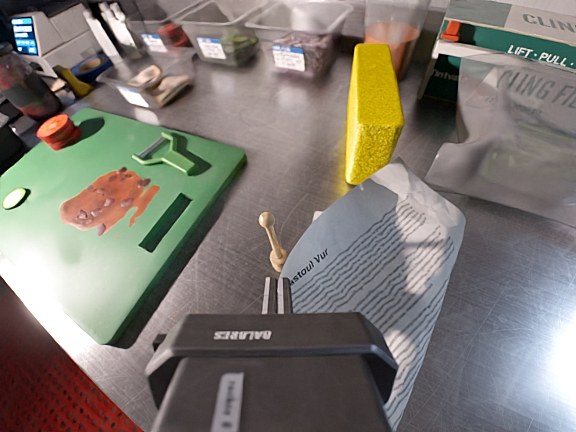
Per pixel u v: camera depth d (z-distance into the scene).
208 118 0.427
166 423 0.068
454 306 0.226
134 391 0.209
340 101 0.419
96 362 0.225
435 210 0.248
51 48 0.570
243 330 0.105
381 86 0.262
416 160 0.330
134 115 0.460
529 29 0.273
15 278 0.285
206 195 0.313
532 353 0.196
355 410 0.074
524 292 0.224
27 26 0.533
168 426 0.067
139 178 0.342
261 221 0.173
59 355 1.040
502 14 0.303
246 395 0.079
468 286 0.234
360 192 0.251
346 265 0.223
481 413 0.178
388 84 0.264
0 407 0.924
